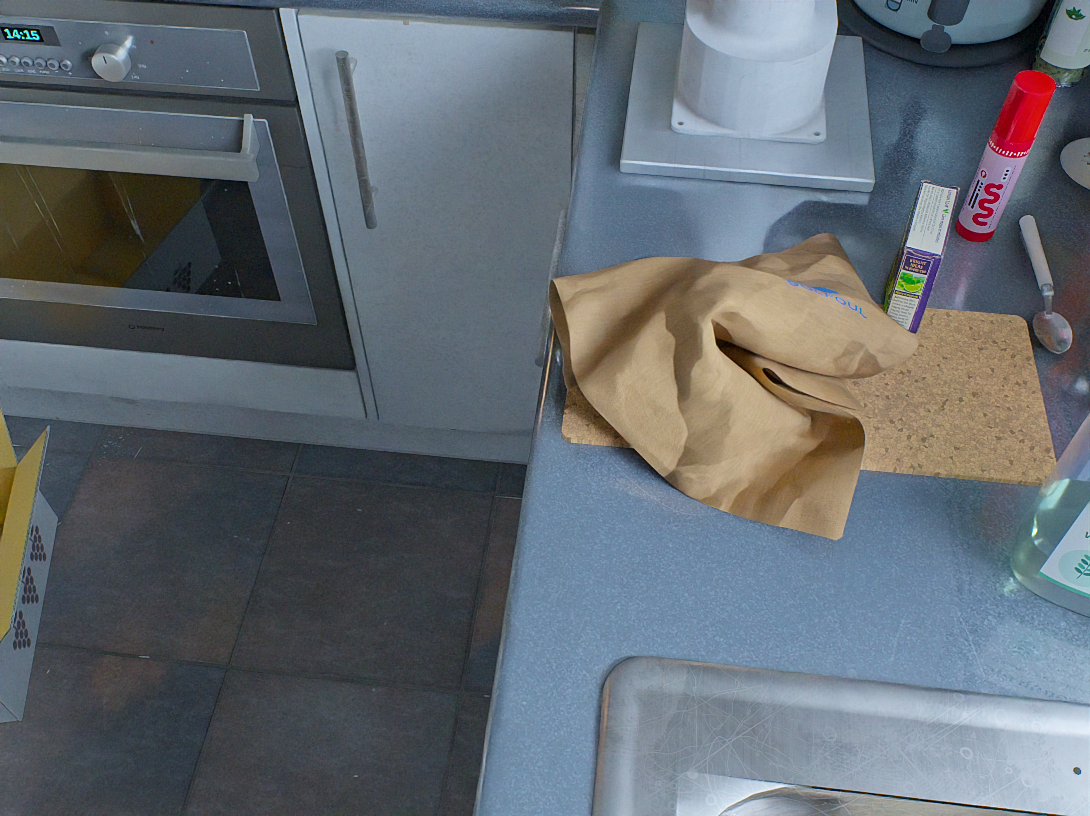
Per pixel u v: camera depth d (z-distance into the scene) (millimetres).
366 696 1573
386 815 1468
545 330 944
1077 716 602
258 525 1756
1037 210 868
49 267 1537
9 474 1655
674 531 683
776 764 588
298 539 1739
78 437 1870
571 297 713
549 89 1173
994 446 718
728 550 674
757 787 580
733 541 678
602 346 709
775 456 712
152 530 1752
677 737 597
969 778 582
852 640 636
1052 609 647
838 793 584
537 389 1585
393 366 1583
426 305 1470
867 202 875
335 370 1609
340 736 1536
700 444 684
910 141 923
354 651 1617
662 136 908
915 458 712
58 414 1880
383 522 1758
